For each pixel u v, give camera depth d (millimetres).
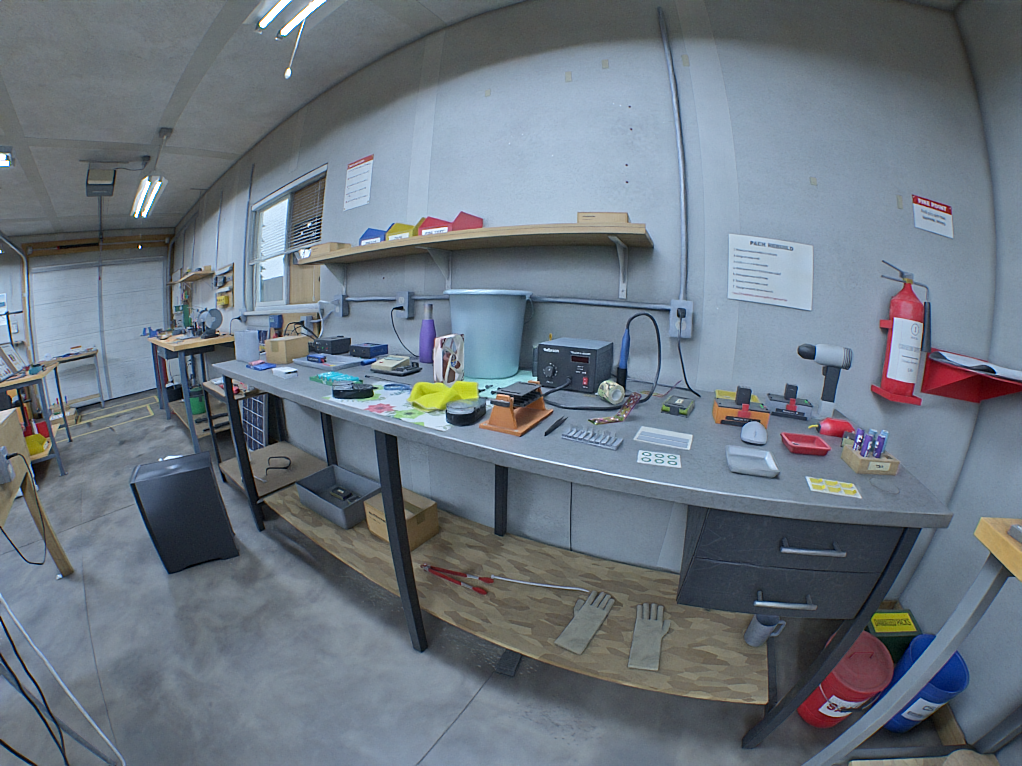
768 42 659
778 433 677
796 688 452
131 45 510
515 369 1167
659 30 833
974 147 339
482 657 1001
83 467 1450
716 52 771
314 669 822
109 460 1687
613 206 1105
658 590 1102
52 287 1955
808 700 533
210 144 1838
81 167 1118
